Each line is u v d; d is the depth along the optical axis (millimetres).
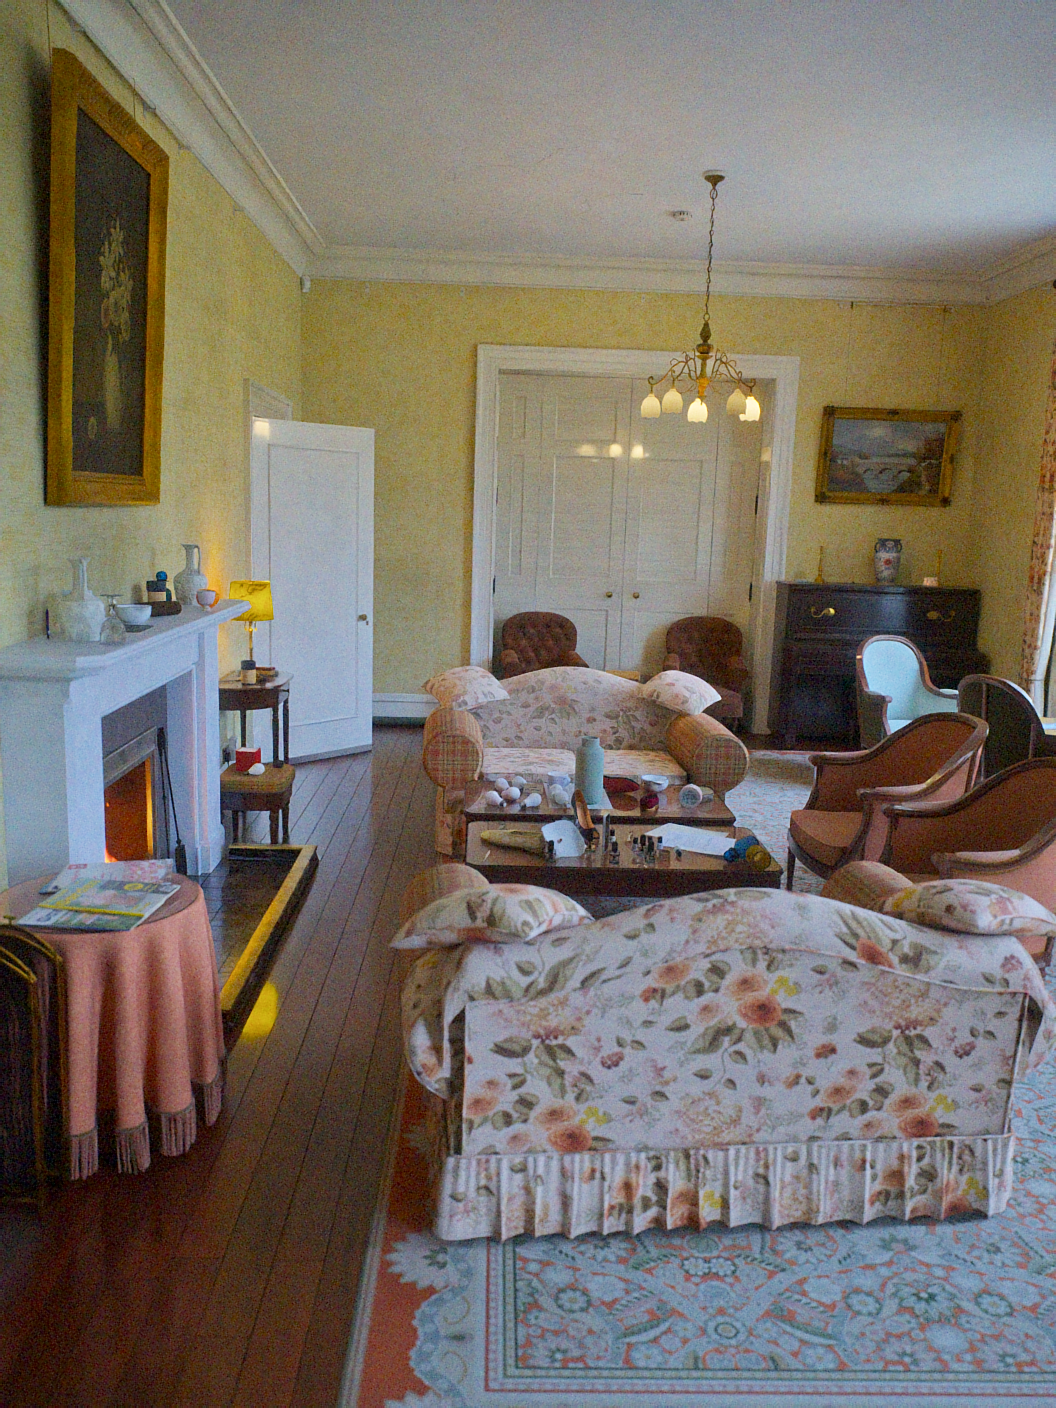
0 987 2655
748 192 6564
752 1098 2746
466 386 8686
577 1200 2725
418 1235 2739
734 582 9360
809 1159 2791
